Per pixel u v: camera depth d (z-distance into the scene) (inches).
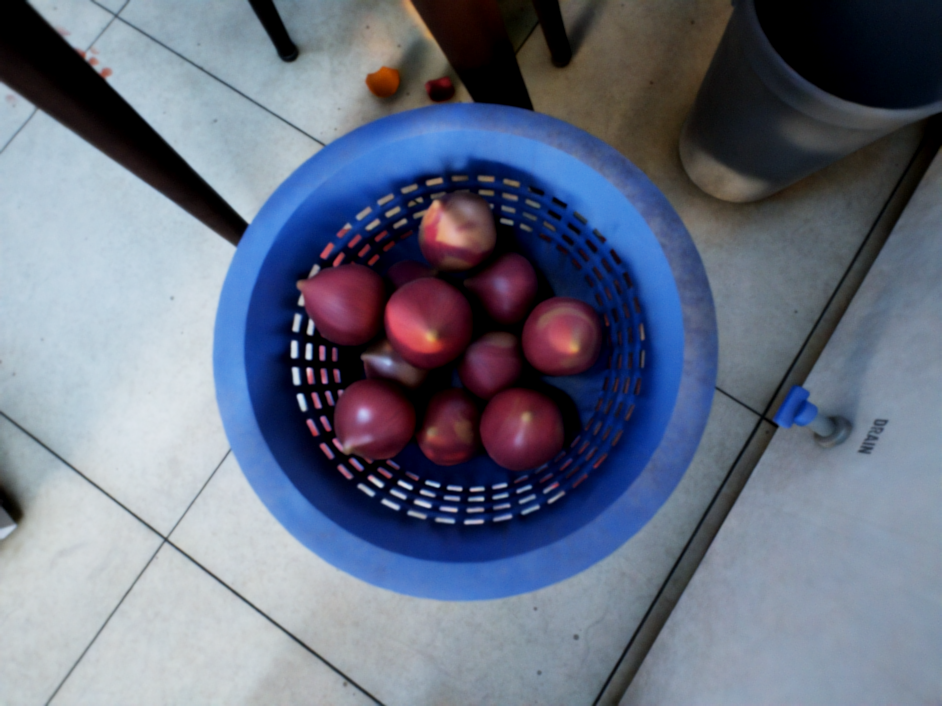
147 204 23.61
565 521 9.12
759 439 21.05
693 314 9.23
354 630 20.40
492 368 11.06
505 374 11.14
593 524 8.75
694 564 20.37
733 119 17.48
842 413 15.21
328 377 11.96
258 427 9.21
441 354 10.16
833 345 17.96
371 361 11.36
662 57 23.95
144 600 20.84
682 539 20.53
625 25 24.28
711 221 22.61
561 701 19.74
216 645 20.47
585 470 10.43
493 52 10.15
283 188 9.91
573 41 24.24
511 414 9.94
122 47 24.98
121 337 22.64
